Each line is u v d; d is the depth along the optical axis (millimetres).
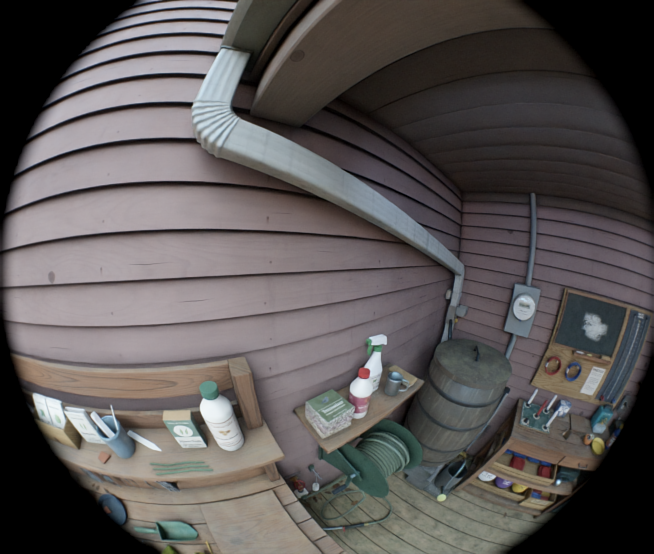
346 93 425
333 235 559
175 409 288
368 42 131
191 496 215
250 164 323
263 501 313
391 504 629
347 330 659
